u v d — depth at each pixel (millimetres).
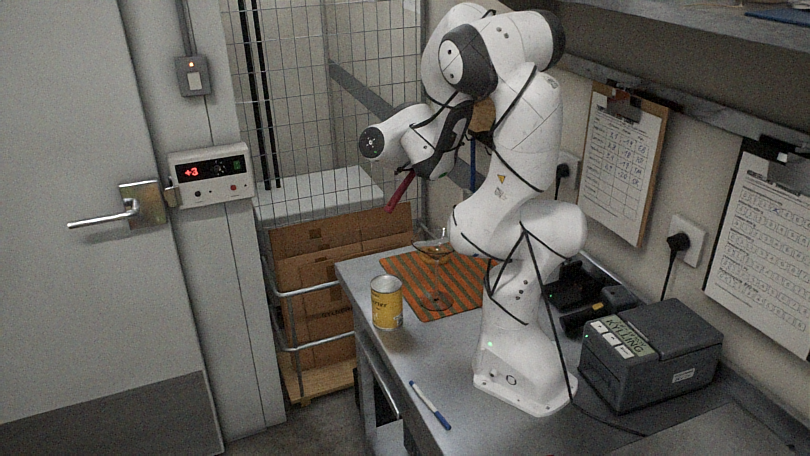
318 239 2322
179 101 1599
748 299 1049
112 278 1676
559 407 1127
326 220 2324
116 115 1492
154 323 1791
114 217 1531
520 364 1127
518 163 939
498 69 891
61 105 1434
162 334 1818
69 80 1417
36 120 1427
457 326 1358
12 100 1389
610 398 1119
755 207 999
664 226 1255
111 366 1798
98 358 1769
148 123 1593
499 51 888
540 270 1060
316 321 2385
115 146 1524
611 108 1274
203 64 1540
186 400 1960
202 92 1569
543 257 1047
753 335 1100
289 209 2632
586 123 1427
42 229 1543
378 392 2365
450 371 1228
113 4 1384
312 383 2366
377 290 1307
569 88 1461
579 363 1206
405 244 2464
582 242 1044
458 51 883
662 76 1179
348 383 2364
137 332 1782
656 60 1185
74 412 1816
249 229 1850
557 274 1541
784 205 949
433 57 1044
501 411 1130
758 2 808
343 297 2405
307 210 2626
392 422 1965
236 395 2117
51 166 1485
